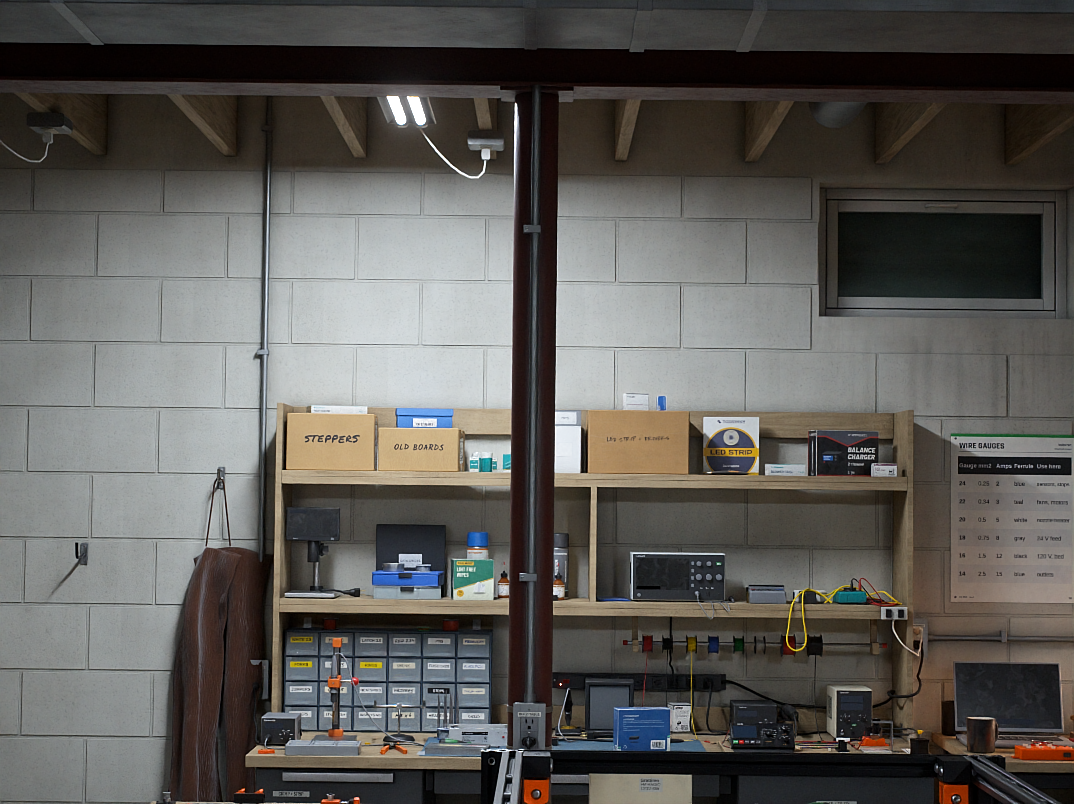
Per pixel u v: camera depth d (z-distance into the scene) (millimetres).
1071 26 3604
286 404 6103
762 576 6265
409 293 6309
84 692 6251
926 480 6279
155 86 4154
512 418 4123
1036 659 6251
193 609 6156
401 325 6304
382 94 4210
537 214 4082
